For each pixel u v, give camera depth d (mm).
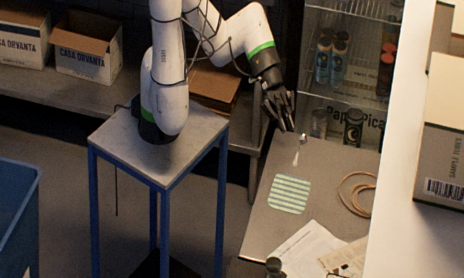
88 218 4401
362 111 4414
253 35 3244
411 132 1765
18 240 3256
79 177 4596
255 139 4346
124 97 4587
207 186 4597
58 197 4490
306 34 4323
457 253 1549
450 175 1589
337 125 4571
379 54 4448
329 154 3261
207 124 3464
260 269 2865
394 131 1765
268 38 3251
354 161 3241
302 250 2929
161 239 3338
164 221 3292
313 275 2857
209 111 3518
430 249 1552
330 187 3142
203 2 3207
